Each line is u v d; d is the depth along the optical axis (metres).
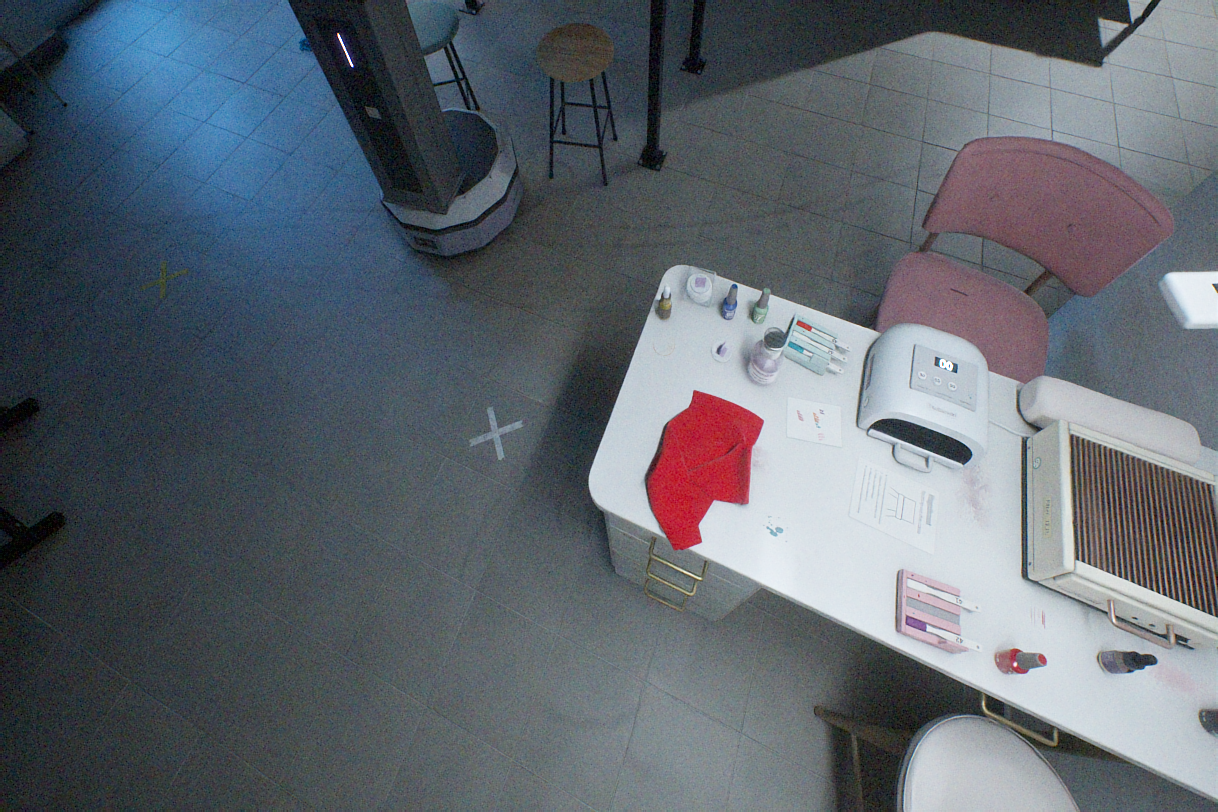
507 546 1.605
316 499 1.685
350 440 1.774
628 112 2.496
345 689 1.442
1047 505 0.798
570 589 1.545
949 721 0.936
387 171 1.792
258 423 1.810
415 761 1.365
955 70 2.580
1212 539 0.742
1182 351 1.114
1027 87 2.509
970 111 2.442
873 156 2.325
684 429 0.927
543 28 2.820
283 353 1.935
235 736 1.399
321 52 1.470
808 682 1.424
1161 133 2.347
